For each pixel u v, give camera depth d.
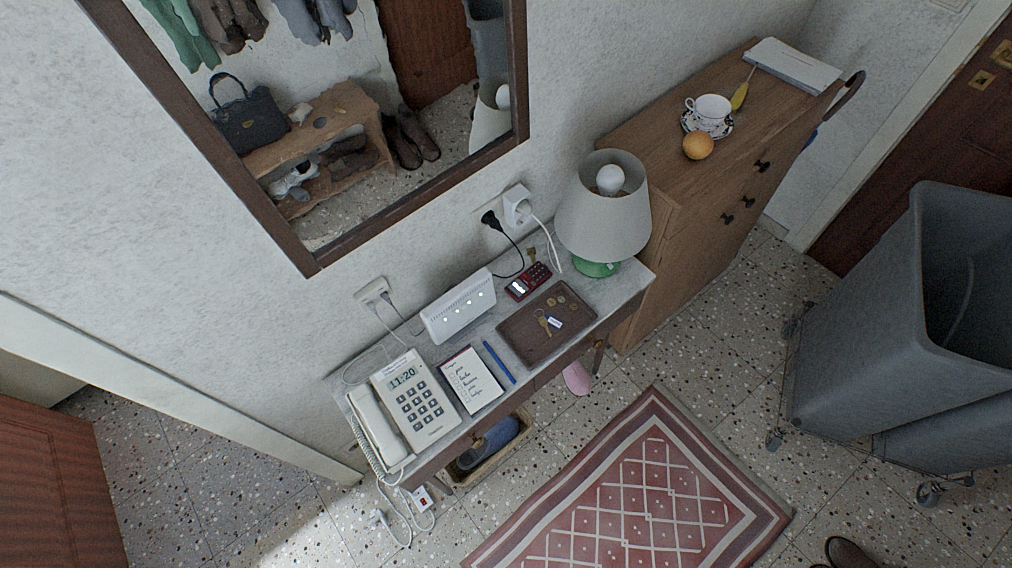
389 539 1.710
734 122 1.229
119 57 0.519
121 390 0.811
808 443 1.761
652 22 1.072
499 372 1.153
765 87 1.284
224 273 0.798
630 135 1.235
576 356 1.316
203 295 0.801
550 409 1.896
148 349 0.804
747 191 1.406
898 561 1.562
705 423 1.824
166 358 0.842
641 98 1.262
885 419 1.372
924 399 1.206
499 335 1.187
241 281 0.832
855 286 1.452
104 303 0.699
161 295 0.750
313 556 1.701
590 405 1.892
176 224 0.687
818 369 1.530
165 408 0.905
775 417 1.815
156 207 0.653
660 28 1.106
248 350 0.960
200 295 0.797
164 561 1.731
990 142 1.403
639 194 0.991
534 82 0.961
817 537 1.613
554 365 1.234
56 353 0.691
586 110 1.140
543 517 1.698
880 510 1.638
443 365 1.153
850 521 1.628
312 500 1.795
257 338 0.953
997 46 1.262
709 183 1.137
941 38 1.344
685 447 1.779
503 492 1.758
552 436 1.844
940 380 1.113
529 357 1.161
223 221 0.732
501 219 1.228
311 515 1.770
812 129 1.397
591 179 1.174
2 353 1.688
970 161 1.455
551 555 1.641
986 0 1.221
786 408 1.701
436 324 1.102
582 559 1.629
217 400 0.996
